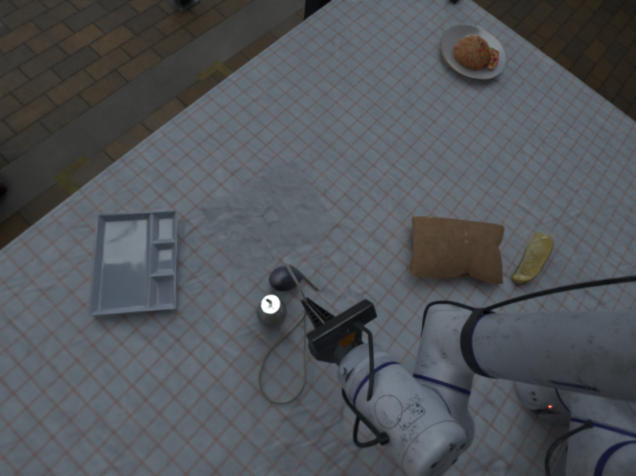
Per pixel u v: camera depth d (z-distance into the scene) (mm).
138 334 762
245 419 738
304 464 726
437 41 1137
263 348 786
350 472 732
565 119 1105
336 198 920
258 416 743
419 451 428
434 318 622
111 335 755
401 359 816
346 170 949
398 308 851
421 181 968
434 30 1151
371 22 1126
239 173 907
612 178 1057
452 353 559
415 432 442
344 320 562
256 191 897
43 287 766
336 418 760
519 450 786
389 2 1165
